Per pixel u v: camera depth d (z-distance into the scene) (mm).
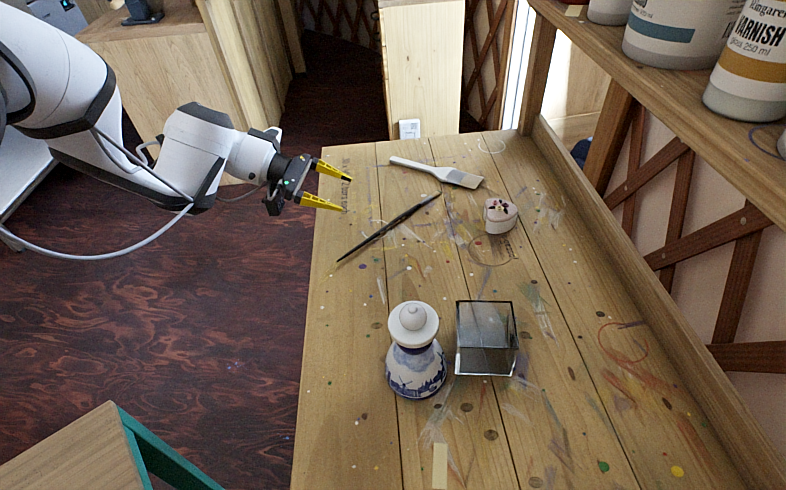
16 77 371
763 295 793
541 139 959
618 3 480
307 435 538
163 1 2220
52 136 437
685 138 345
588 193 762
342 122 2997
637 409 535
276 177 763
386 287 708
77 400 1567
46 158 2429
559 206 829
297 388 1546
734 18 365
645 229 1261
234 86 2102
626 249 657
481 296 681
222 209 2352
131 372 1638
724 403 486
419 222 821
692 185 1033
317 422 549
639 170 1223
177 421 1484
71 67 412
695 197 1021
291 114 3137
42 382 1631
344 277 729
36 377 1649
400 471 500
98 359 1691
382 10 1984
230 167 739
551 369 582
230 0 2210
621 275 679
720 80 326
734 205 884
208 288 1930
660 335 593
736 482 470
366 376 592
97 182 2632
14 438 1477
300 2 4356
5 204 2119
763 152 298
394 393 571
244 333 1737
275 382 1569
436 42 2109
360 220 836
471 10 2499
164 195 609
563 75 2200
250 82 2440
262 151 737
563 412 538
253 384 1569
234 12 2251
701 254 992
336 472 504
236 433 1440
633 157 1276
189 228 2250
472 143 1017
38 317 1869
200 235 2203
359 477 498
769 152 298
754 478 454
